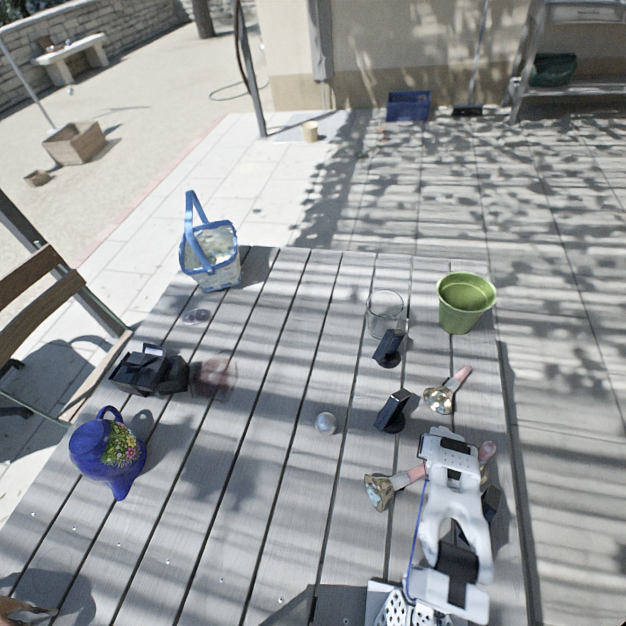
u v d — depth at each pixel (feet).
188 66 18.927
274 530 1.821
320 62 10.693
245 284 3.115
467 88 10.599
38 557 1.864
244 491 1.967
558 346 4.975
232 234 3.190
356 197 8.190
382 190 8.255
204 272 2.811
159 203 9.156
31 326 3.282
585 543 3.471
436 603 0.922
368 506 1.842
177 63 19.737
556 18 7.766
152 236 8.151
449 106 11.071
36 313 3.304
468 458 1.298
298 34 10.597
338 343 2.568
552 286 5.714
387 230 7.221
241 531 1.836
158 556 1.805
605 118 9.325
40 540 1.927
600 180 7.493
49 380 5.690
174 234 8.094
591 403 4.386
